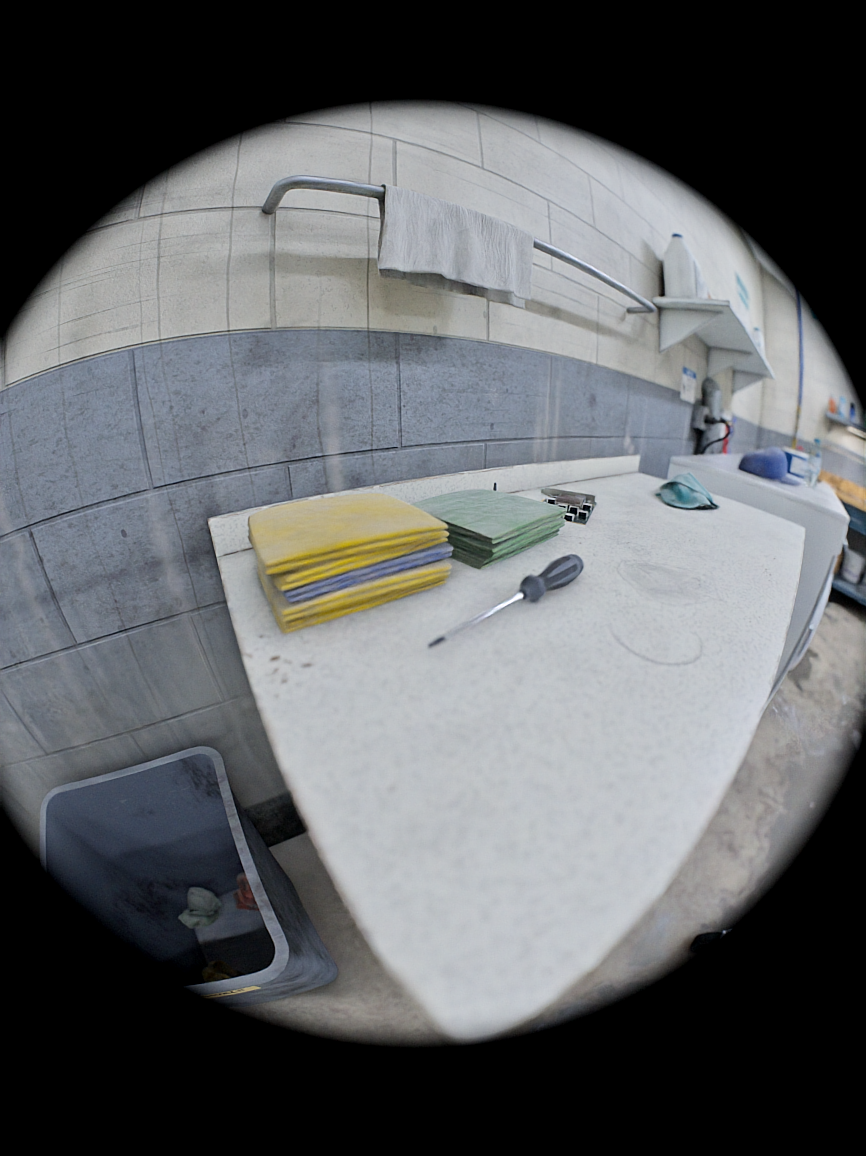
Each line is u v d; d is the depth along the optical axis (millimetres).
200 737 611
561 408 805
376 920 125
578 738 220
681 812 157
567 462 858
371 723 241
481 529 451
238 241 344
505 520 476
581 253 647
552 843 157
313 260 411
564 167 505
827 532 634
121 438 379
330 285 443
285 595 317
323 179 284
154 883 544
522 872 145
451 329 577
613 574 432
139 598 469
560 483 872
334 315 468
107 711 485
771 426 2285
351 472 591
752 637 295
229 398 442
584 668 283
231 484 492
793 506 721
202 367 404
